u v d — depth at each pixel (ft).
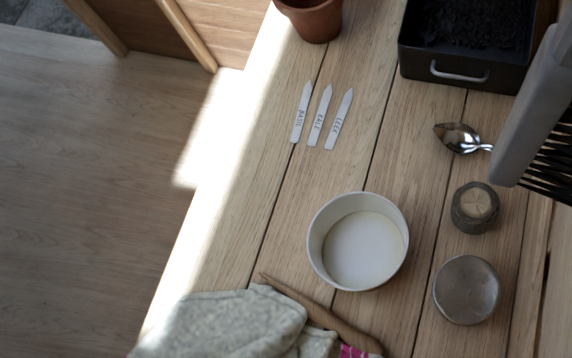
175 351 2.435
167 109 6.139
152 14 5.576
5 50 6.442
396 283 2.597
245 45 5.770
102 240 5.558
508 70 2.742
